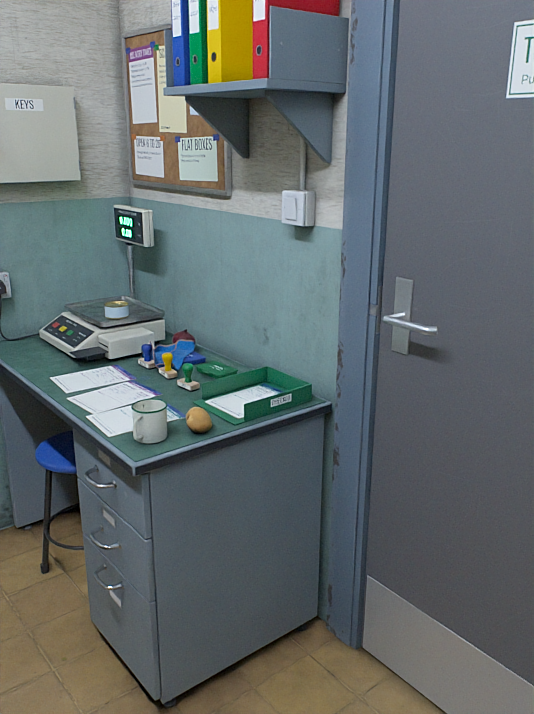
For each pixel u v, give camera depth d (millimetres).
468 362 1466
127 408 1753
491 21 1273
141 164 2384
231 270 2096
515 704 1546
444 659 1698
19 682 1830
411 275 1543
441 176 1428
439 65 1379
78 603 2139
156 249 2441
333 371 1814
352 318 1689
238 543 1740
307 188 1755
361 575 1878
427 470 1621
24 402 2400
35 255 2353
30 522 2535
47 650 1944
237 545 1739
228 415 1710
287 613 1940
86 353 2070
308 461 1831
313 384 1891
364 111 1529
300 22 1455
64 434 2260
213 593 1728
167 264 2400
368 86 1506
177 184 2224
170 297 2429
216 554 1700
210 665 1789
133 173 2443
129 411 1734
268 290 1969
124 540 1649
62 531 2525
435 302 1505
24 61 2172
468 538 1562
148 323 2248
